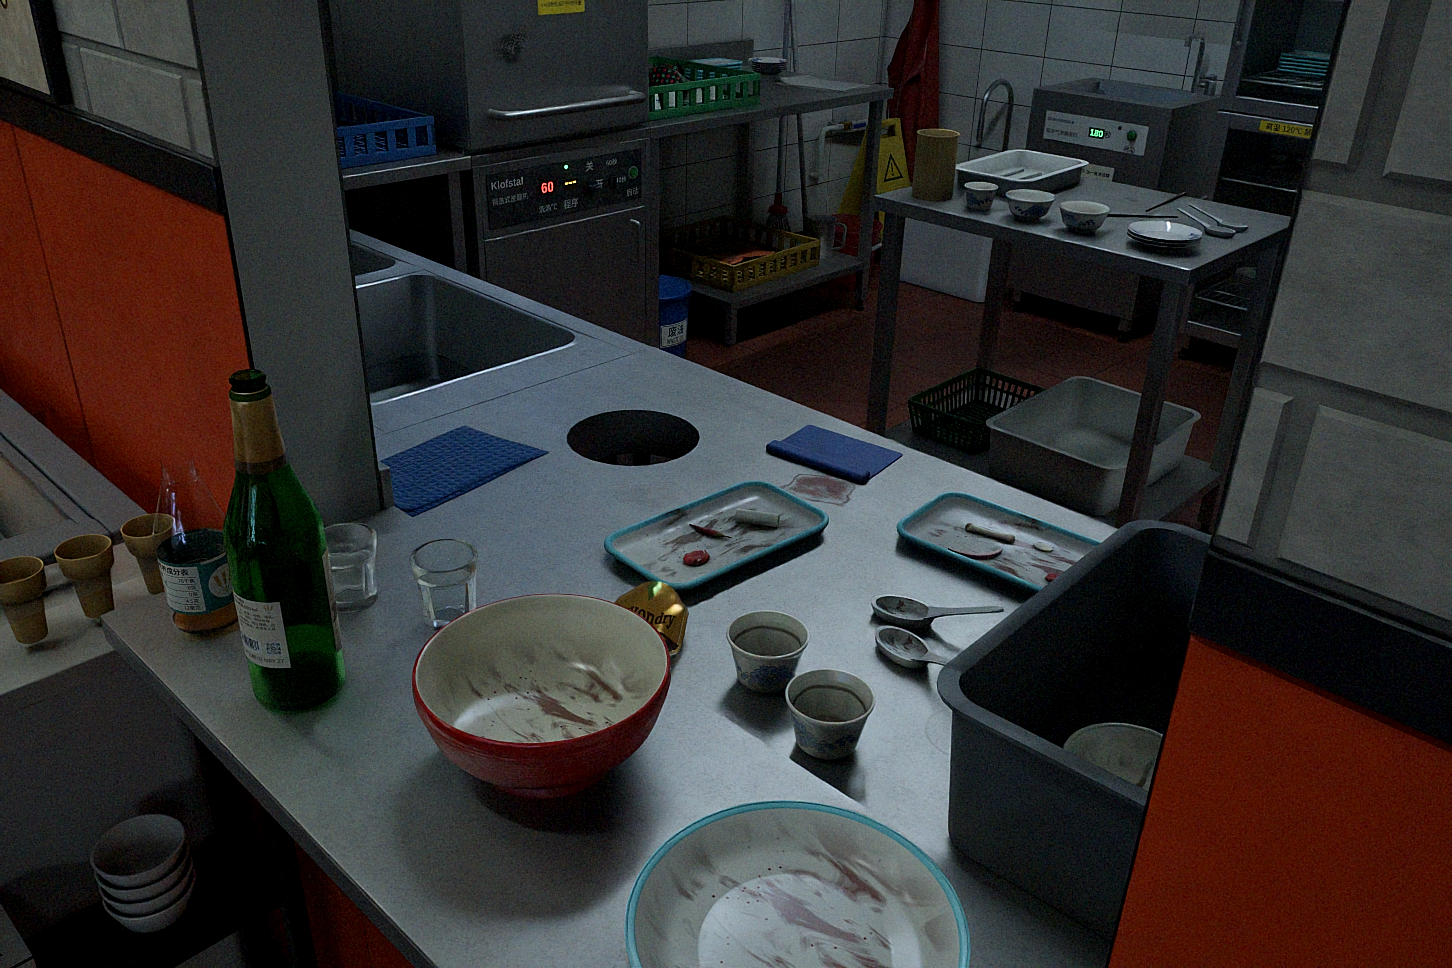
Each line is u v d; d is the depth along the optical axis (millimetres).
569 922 787
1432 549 421
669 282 4115
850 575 1290
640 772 920
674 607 1165
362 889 809
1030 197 2707
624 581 1267
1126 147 4157
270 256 1096
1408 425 416
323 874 1455
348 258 1154
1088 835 822
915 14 5051
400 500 1400
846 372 4096
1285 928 513
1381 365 414
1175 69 4447
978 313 4692
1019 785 849
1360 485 432
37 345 1609
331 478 1225
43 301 1524
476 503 1414
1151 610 1125
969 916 800
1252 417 452
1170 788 532
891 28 5257
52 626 1166
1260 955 527
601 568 1290
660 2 4311
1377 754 459
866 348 4311
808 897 802
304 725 960
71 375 1540
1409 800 456
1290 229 423
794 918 786
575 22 3211
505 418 1635
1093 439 3166
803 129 5111
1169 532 1092
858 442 1590
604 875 824
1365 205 403
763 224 5132
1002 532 1375
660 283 4103
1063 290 4509
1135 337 4490
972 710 846
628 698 954
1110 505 2785
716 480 1484
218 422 1222
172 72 1040
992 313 3345
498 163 3183
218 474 1271
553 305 3490
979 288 4778
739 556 1311
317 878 1477
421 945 767
